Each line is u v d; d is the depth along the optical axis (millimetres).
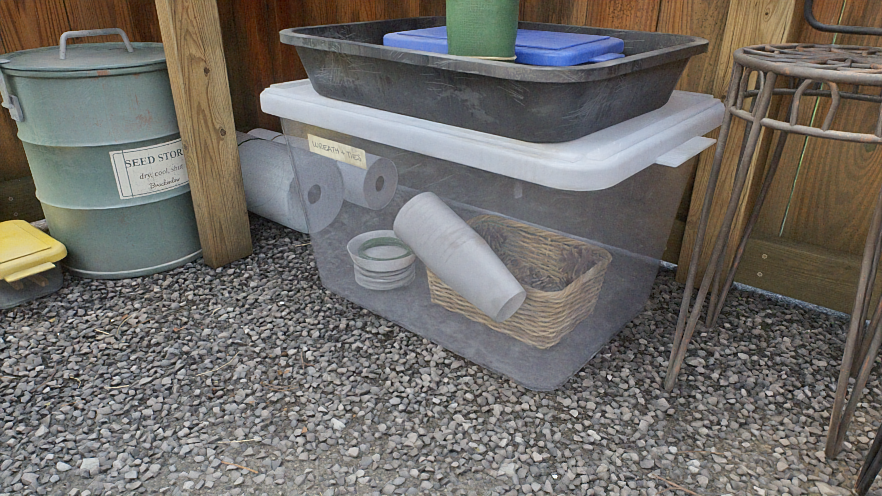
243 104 1686
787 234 1050
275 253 1213
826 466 718
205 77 1020
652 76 760
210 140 1060
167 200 1099
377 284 1059
